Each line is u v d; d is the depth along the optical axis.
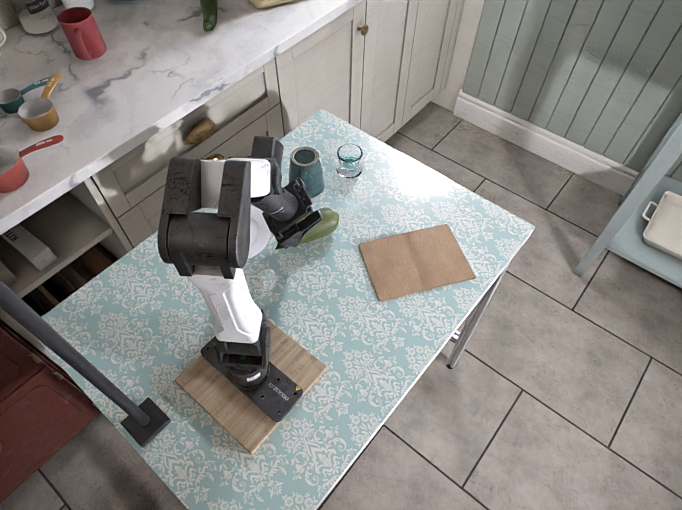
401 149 2.356
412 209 1.095
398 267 0.997
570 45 1.913
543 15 1.906
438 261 1.006
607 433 1.579
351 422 0.821
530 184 2.219
